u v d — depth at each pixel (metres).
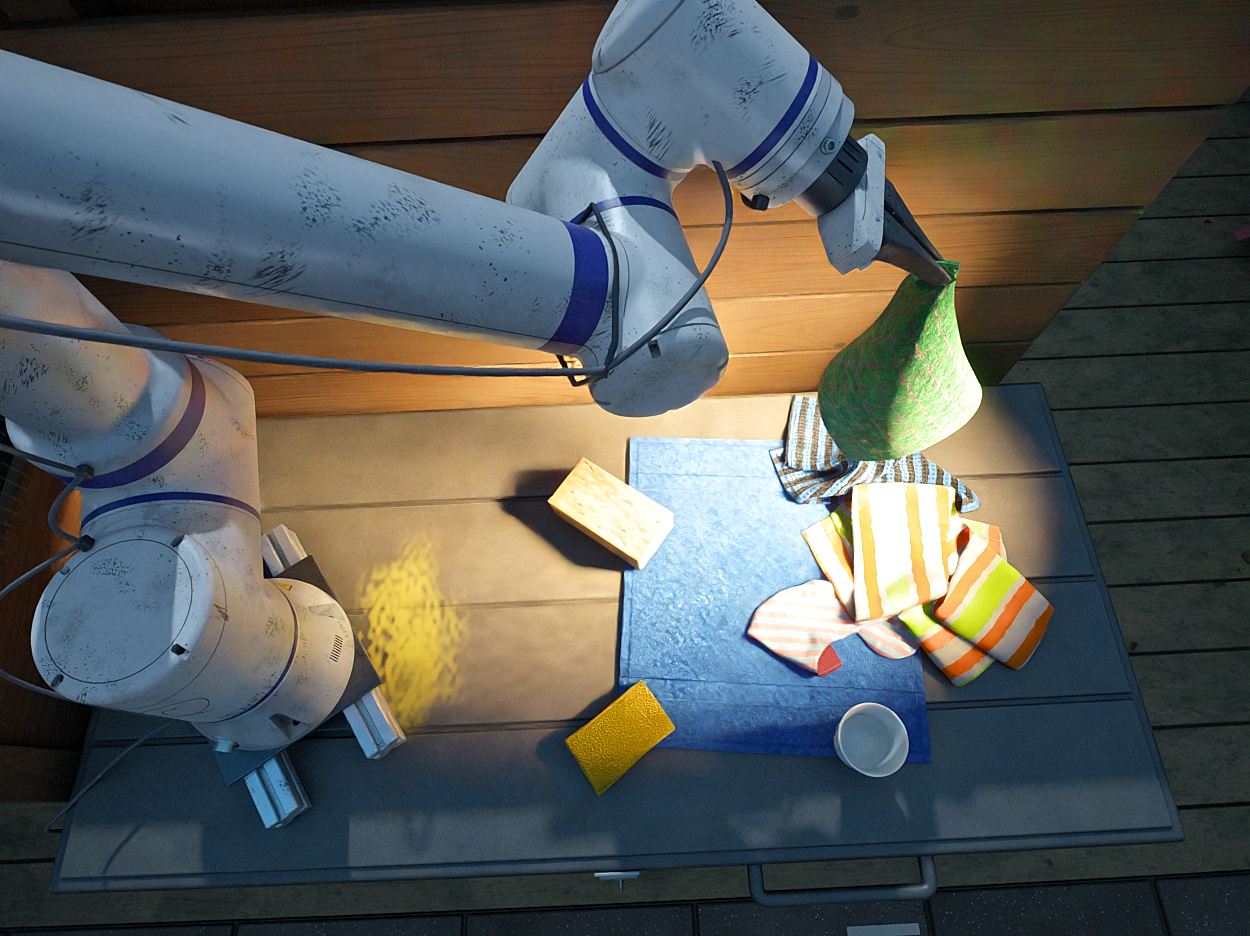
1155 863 1.363
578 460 1.044
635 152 0.510
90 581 0.639
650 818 0.849
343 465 1.048
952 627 0.917
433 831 0.847
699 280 0.471
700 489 1.017
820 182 0.537
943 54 0.686
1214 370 1.811
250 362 1.106
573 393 1.233
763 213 0.867
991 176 0.828
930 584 0.918
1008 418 1.060
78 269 0.325
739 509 1.004
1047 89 0.726
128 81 0.674
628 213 0.501
